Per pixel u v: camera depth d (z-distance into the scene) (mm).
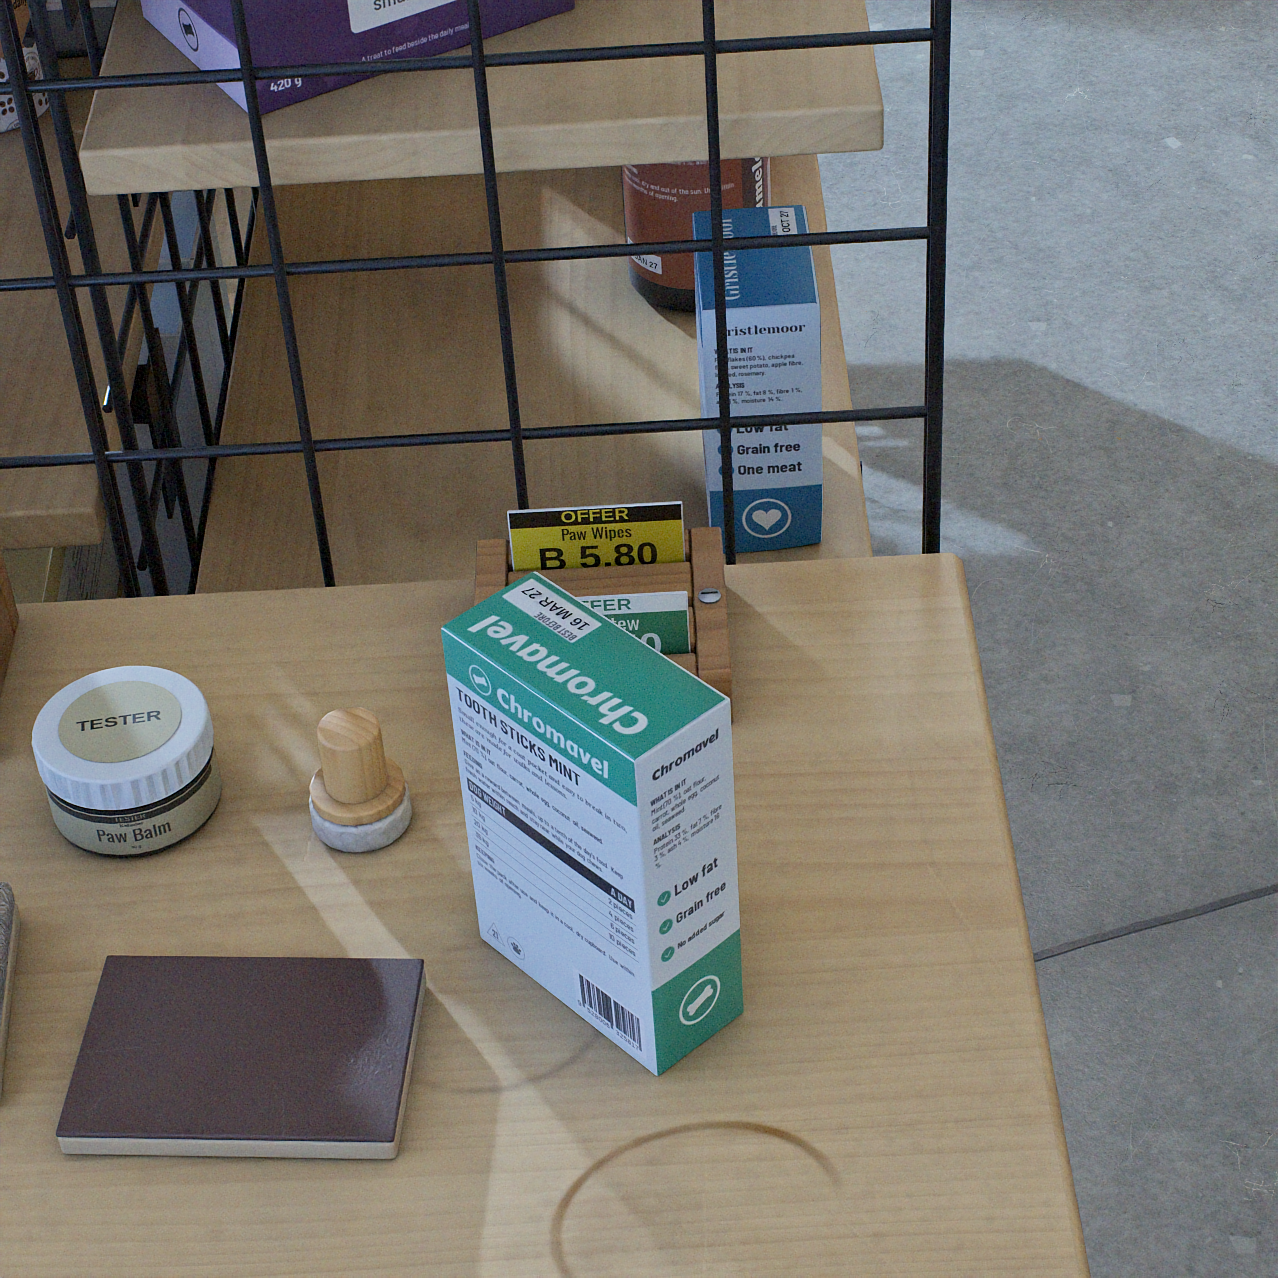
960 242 2821
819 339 1119
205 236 1323
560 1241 823
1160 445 2540
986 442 2558
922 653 1018
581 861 835
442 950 916
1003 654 2329
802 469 1160
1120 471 2514
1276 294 2718
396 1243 826
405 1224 831
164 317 1452
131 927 932
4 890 922
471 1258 820
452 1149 852
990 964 899
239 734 1004
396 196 1429
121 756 940
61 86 967
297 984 893
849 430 1252
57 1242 833
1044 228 2833
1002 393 2616
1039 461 2532
